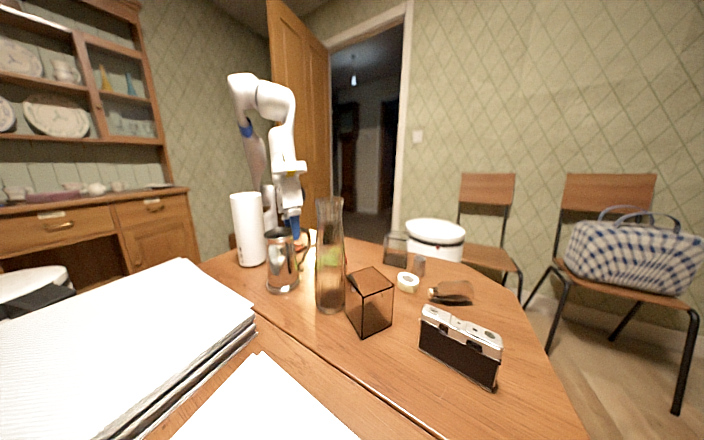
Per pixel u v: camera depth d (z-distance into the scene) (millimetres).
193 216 2037
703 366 1102
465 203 1673
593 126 1204
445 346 292
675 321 1178
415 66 1677
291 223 452
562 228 1371
